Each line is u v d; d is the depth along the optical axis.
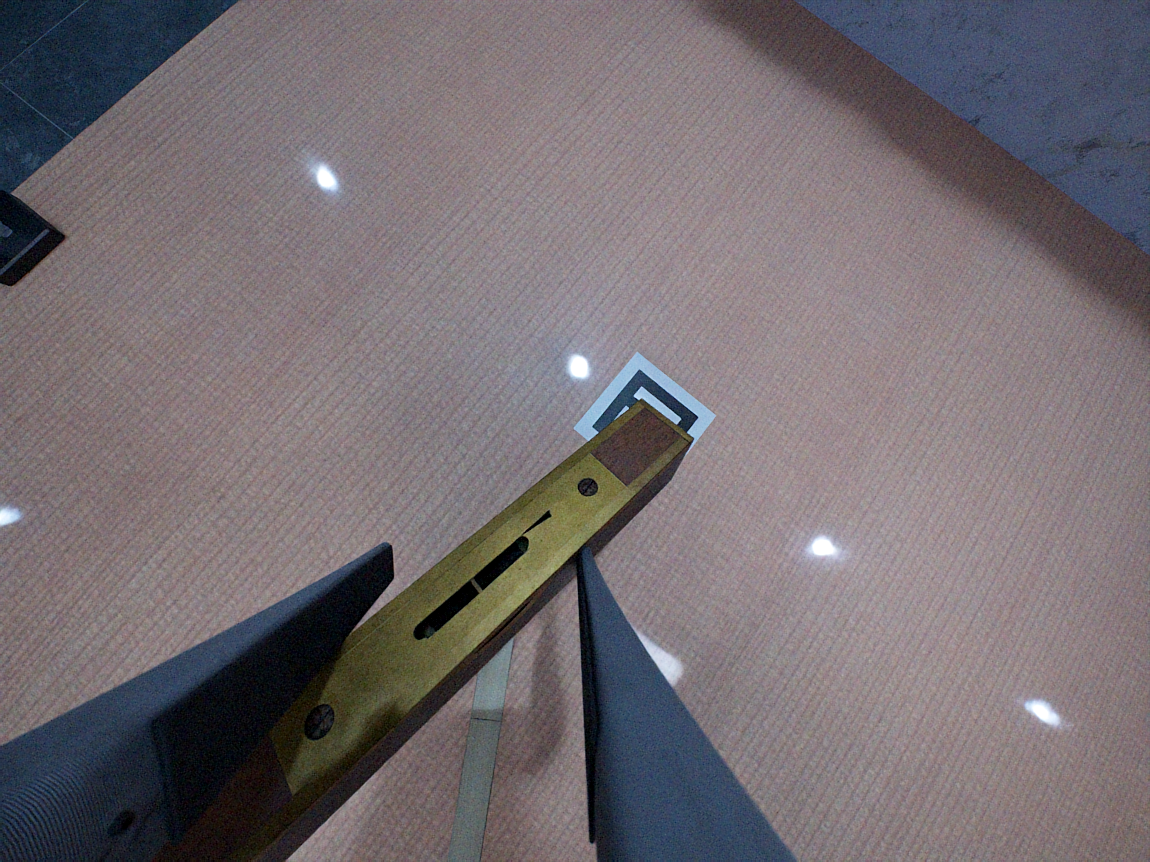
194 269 0.304
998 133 0.365
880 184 0.356
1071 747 0.295
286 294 0.306
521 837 0.263
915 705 0.292
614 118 0.347
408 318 0.309
